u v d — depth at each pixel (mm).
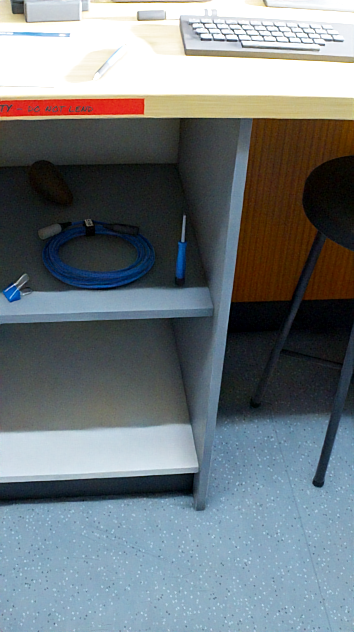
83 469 1618
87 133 1723
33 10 1269
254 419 1916
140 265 1456
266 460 1820
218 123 1312
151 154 1774
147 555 1608
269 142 1814
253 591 1557
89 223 1540
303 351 2112
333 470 1807
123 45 1195
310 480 1782
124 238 1537
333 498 1745
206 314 1415
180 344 1847
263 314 2127
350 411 1953
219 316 1376
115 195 1674
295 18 1373
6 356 1857
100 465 1629
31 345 1891
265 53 1208
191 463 1647
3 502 1685
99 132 1725
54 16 1282
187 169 1655
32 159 1744
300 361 2081
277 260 2023
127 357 1879
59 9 1277
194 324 1635
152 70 1151
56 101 1078
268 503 1727
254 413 1931
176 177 1745
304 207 1533
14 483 1659
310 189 1519
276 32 1252
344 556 1630
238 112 1123
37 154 1739
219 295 1360
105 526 1657
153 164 1783
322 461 1731
